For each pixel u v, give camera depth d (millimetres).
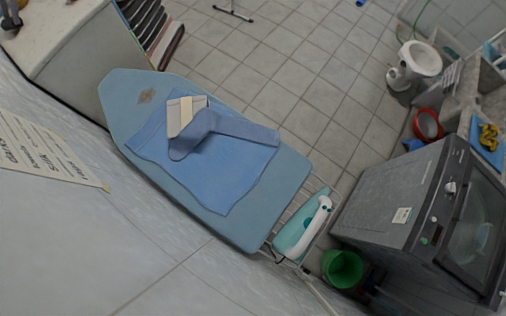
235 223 686
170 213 570
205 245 518
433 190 696
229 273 434
